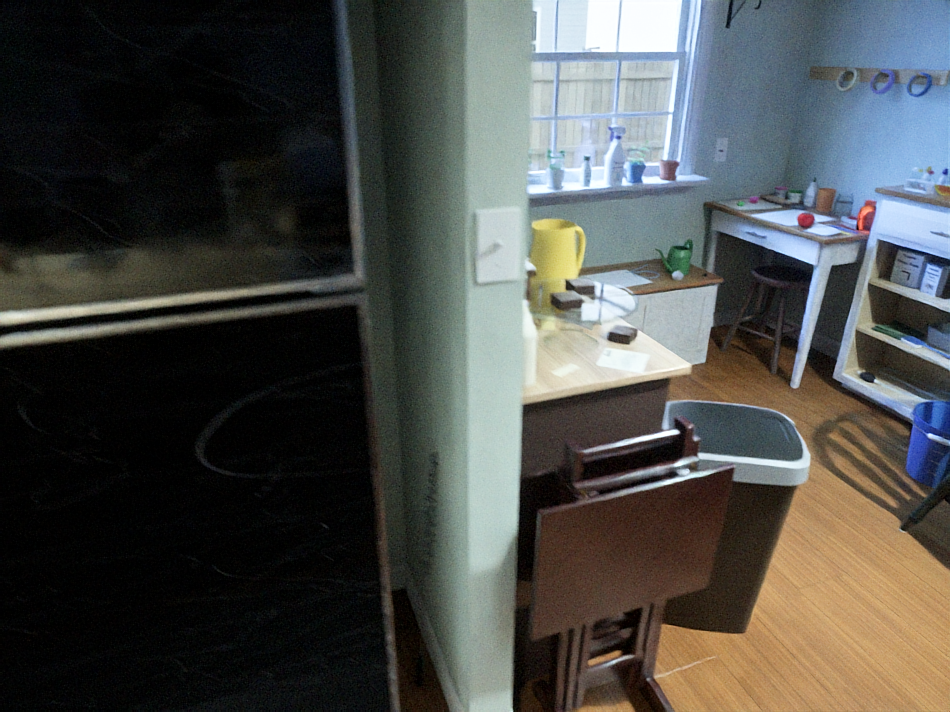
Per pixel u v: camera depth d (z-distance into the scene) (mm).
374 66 1371
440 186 1082
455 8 896
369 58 1361
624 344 1500
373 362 1648
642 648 1539
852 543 2142
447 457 1307
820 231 2854
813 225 2975
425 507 1582
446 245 1099
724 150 3358
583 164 3029
